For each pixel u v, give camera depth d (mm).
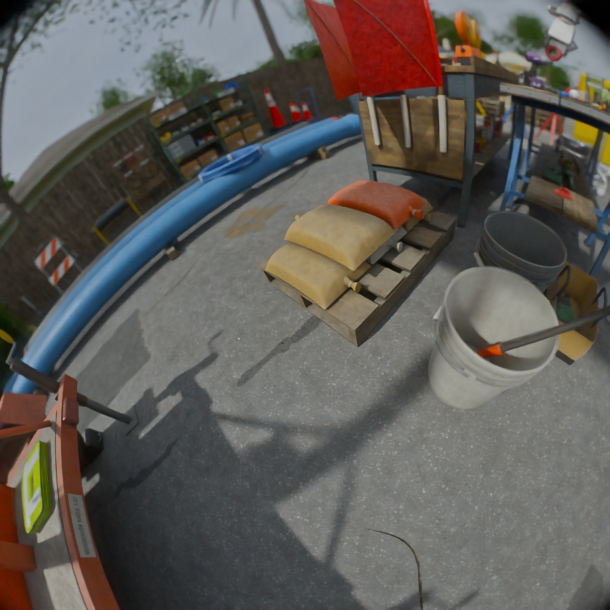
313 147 2250
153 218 2053
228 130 3293
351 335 831
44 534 257
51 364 1520
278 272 1002
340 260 812
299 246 986
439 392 633
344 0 262
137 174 2881
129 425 969
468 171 800
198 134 3419
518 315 477
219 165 2319
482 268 479
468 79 458
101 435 993
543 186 661
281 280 1038
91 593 169
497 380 377
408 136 862
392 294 833
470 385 459
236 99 3362
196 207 1883
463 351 410
